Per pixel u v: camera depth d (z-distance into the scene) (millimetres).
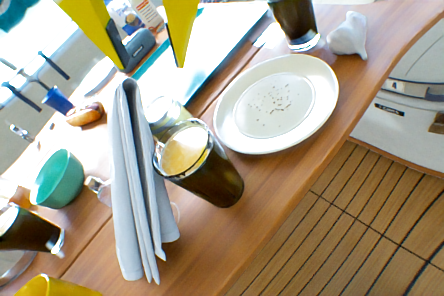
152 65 707
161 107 345
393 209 841
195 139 280
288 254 953
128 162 277
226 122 413
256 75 440
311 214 993
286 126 353
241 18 600
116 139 277
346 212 932
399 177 886
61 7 115
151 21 884
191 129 293
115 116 275
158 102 354
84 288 337
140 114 261
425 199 811
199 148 268
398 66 621
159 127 333
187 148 278
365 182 948
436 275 722
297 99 370
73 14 119
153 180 265
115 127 276
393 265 759
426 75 575
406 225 796
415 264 742
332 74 347
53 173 585
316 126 315
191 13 119
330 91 336
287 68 413
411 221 796
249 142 366
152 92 618
